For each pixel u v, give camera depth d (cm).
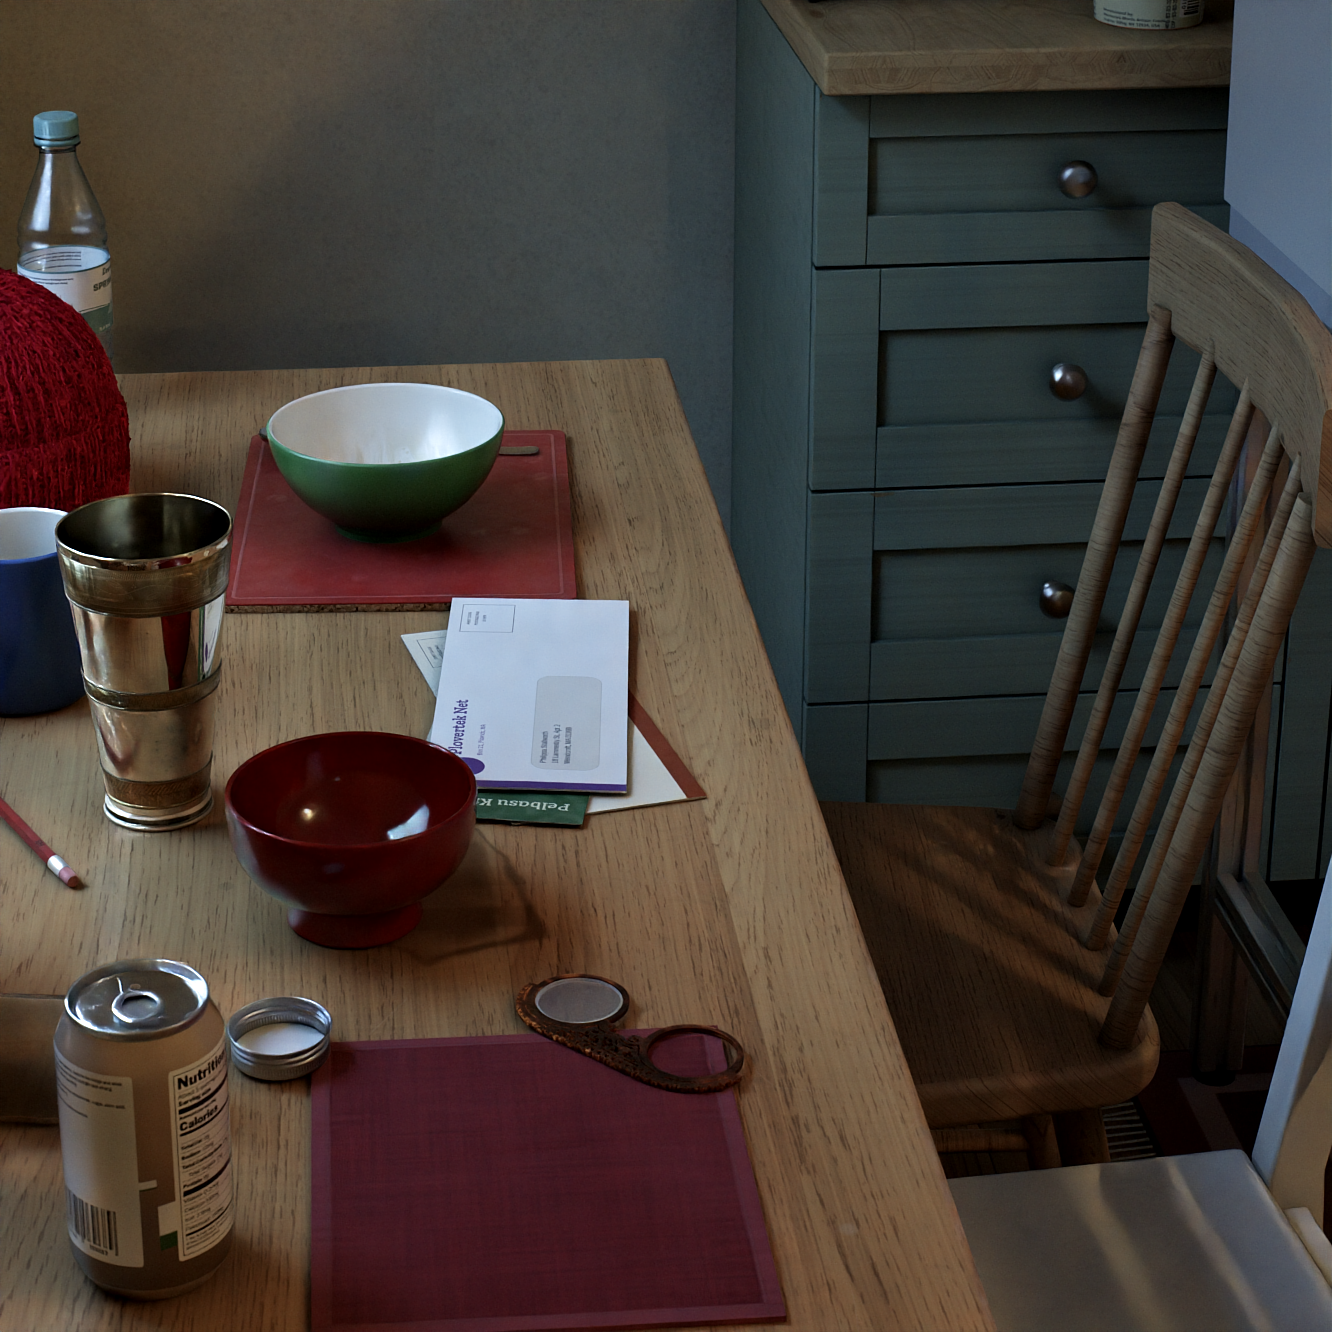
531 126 300.4
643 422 206.8
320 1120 124.5
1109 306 254.8
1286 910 283.1
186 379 216.4
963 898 201.6
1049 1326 156.8
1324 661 265.8
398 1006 133.8
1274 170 225.2
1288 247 222.5
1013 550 261.4
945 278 253.1
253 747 159.1
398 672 168.0
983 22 253.7
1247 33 230.6
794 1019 132.3
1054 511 259.9
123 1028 110.5
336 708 163.6
